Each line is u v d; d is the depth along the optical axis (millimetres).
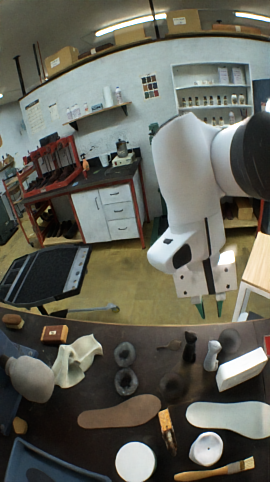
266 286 734
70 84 2005
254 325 542
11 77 2392
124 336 639
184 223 261
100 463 346
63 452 369
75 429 423
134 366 552
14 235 3827
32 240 3389
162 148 242
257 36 1224
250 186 199
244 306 1305
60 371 537
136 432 403
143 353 579
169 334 609
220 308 317
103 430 417
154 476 307
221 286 293
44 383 412
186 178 239
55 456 358
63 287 1123
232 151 207
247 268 838
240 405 380
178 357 543
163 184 264
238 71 1517
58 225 3008
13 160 4118
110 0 1311
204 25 2280
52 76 1912
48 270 1283
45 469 321
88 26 1848
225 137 226
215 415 385
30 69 2541
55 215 3122
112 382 524
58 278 1196
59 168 2620
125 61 1791
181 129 227
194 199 249
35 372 416
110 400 482
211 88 1789
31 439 391
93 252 2647
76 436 407
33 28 1311
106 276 2241
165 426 343
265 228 2013
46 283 1184
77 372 551
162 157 247
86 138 2401
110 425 424
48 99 2133
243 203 2142
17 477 282
